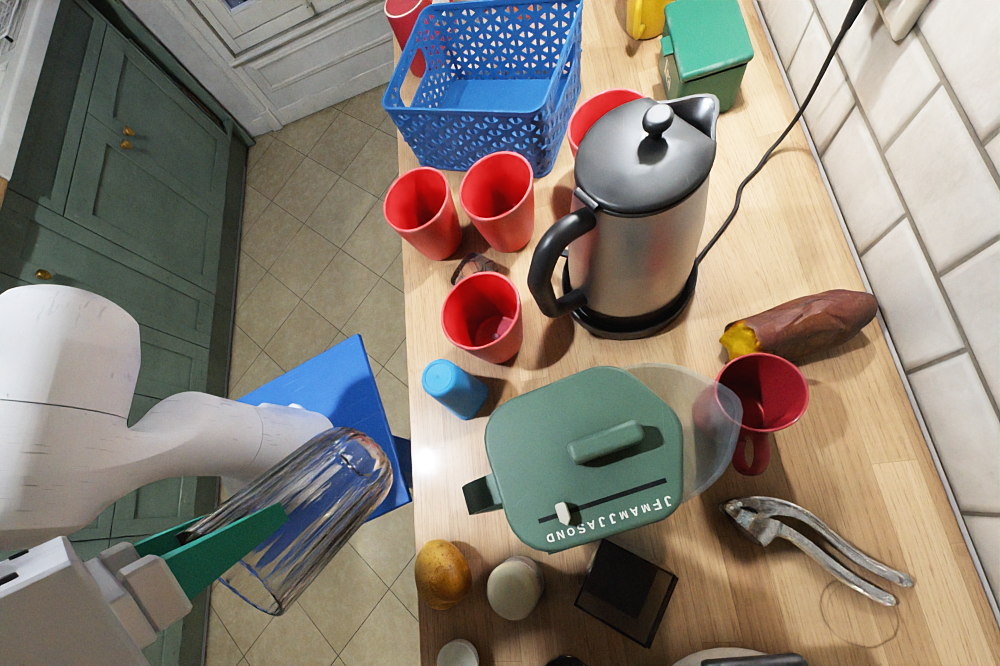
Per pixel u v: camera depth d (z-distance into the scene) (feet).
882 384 1.361
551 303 1.360
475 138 1.838
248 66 6.406
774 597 1.311
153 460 1.310
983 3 0.939
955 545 1.214
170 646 4.719
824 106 1.509
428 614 1.624
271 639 5.043
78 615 0.352
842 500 1.319
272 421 1.820
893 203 1.276
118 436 1.224
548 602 1.505
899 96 1.194
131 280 4.975
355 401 2.189
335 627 4.835
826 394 1.401
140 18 5.678
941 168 1.103
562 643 1.459
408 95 2.359
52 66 4.498
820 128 1.549
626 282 1.295
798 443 1.391
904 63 1.161
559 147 1.950
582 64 2.042
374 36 6.183
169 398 1.527
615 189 1.035
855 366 1.395
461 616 1.584
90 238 4.590
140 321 4.978
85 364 1.140
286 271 6.482
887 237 1.323
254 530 0.553
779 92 1.705
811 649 1.254
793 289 1.510
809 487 1.353
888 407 1.341
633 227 1.082
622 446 0.728
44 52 4.331
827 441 1.368
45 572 0.343
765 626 1.301
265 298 6.478
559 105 1.767
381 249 6.007
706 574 1.380
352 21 5.956
